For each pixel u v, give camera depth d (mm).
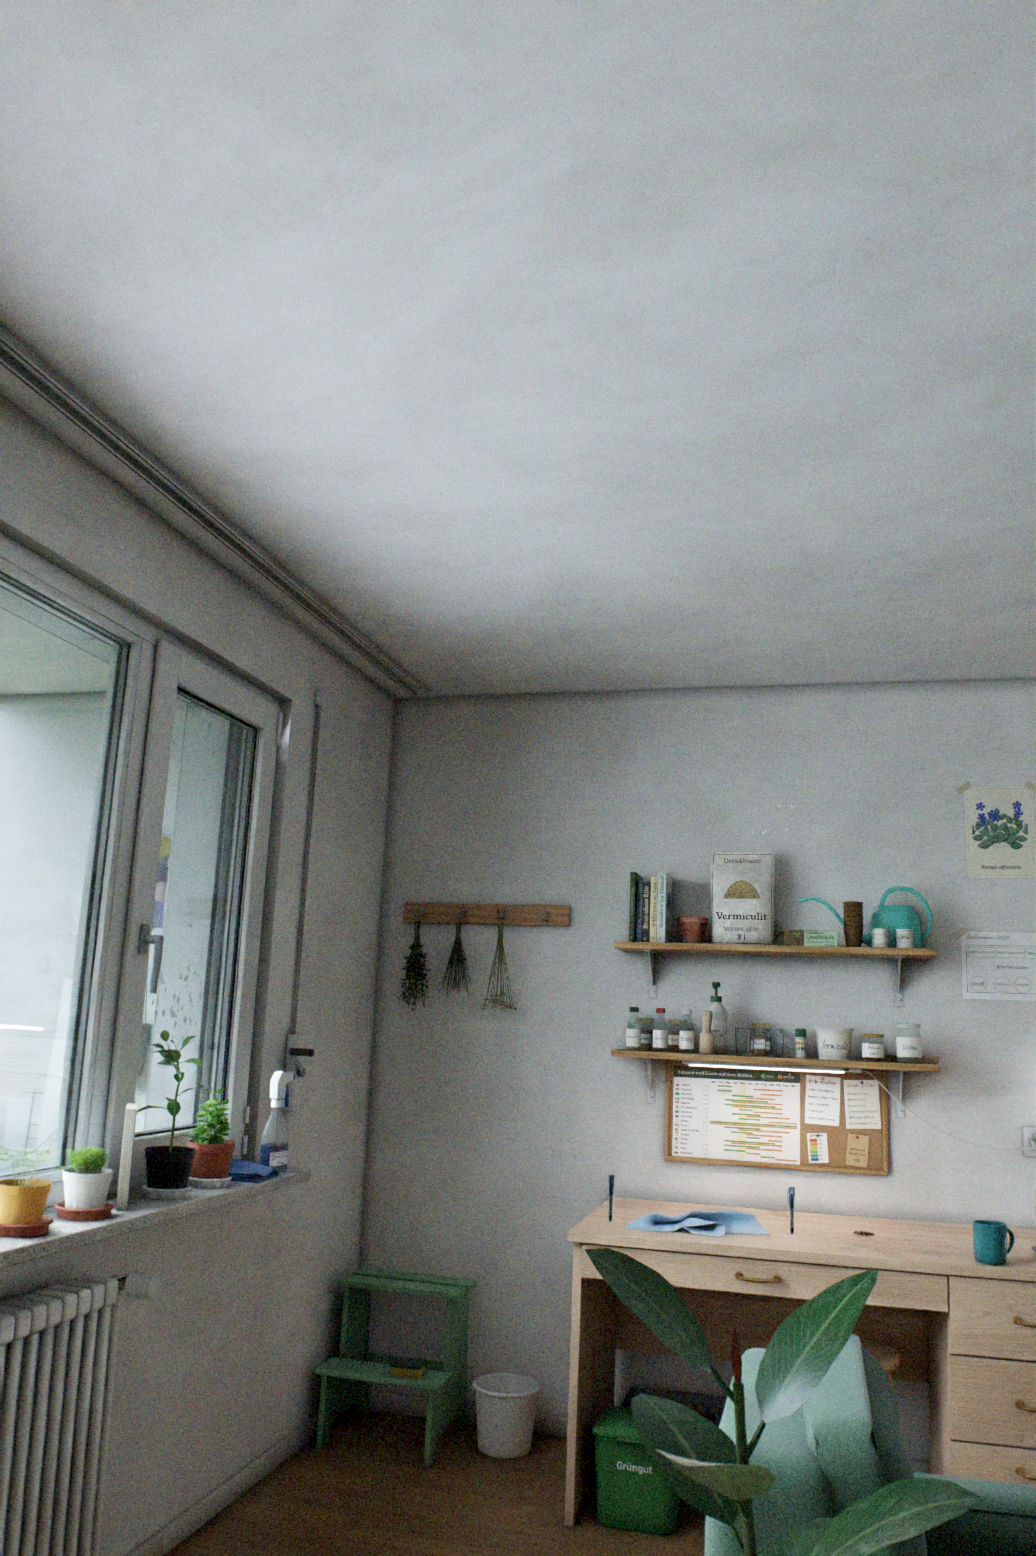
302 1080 3434
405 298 1839
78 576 2468
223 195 1613
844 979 3618
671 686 3925
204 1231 2873
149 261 1767
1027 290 1737
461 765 4109
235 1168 2925
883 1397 1527
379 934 4049
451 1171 3818
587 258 1720
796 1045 3469
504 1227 3734
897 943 3429
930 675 3669
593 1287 3186
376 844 4031
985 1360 2723
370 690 3992
